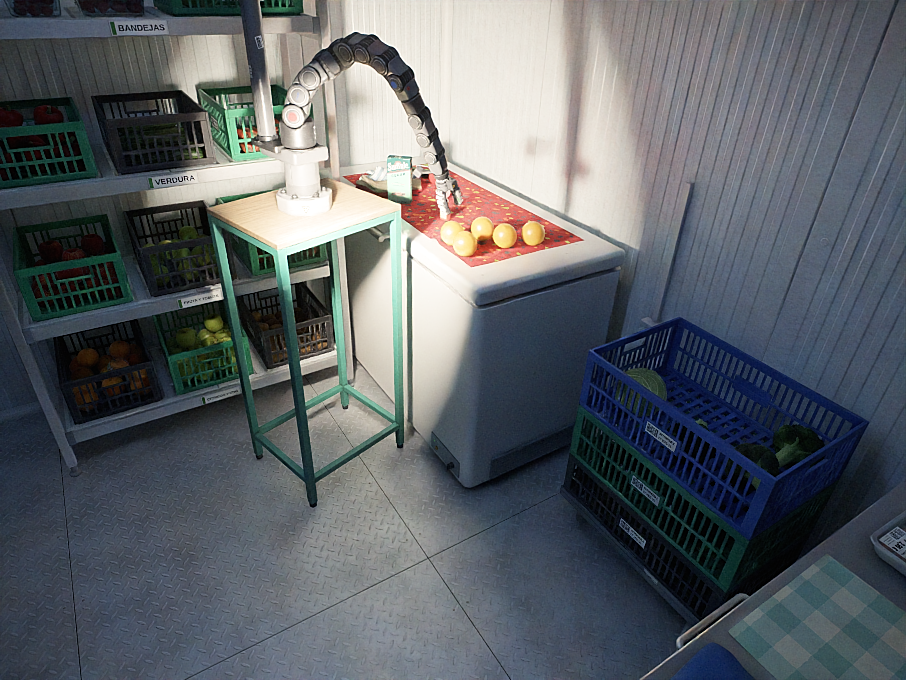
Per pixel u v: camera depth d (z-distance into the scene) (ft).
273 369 8.222
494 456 7.060
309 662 5.446
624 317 7.327
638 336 6.001
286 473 7.422
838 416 5.354
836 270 5.041
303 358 8.402
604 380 5.622
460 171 8.828
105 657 5.422
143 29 5.539
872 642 2.954
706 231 6.022
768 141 5.250
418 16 8.577
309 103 5.429
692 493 5.030
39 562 6.234
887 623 3.044
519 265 6.141
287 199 5.703
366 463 7.615
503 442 7.024
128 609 5.824
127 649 5.491
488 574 6.292
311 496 6.839
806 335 5.419
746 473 4.953
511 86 8.013
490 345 6.096
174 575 6.158
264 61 5.342
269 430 7.529
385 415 7.762
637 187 6.629
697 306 6.354
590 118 6.966
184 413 8.320
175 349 8.078
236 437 7.943
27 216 7.187
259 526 6.721
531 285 6.000
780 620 3.038
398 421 7.589
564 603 6.036
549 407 7.191
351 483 7.317
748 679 2.739
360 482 7.336
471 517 6.931
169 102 7.170
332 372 9.258
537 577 6.281
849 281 4.981
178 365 7.767
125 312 6.676
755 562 5.129
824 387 5.401
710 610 5.199
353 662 5.459
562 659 5.548
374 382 9.076
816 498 5.133
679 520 5.246
